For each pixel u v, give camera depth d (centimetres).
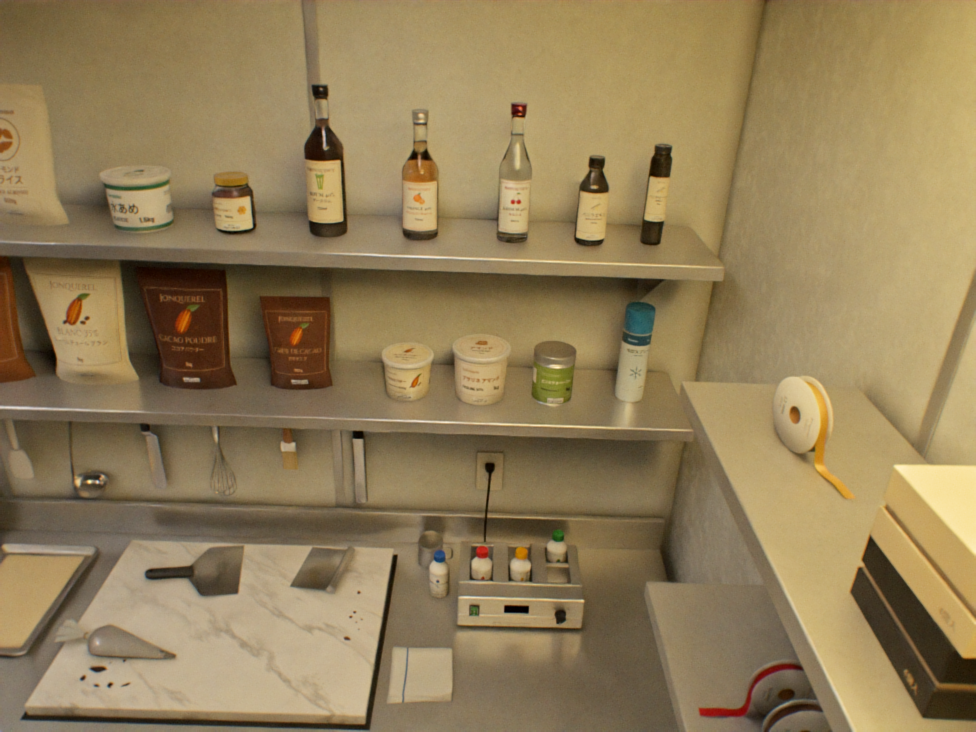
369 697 158.0
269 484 199.6
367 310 176.8
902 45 97.4
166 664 161.2
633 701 161.0
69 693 153.8
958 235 84.7
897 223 97.2
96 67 152.8
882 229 100.8
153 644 166.0
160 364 176.5
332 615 175.5
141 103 155.9
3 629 171.7
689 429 158.6
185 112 156.7
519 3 147.1
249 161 161.2
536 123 157.4
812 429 83.8
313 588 182.2
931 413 88.2
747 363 149.4
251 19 148.6
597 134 158.4
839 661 60.1
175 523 201.9
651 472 197.4
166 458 196.0
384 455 195.3
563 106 155.8
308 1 146.9
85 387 165.3
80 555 195.1
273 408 160.1
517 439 192.9
